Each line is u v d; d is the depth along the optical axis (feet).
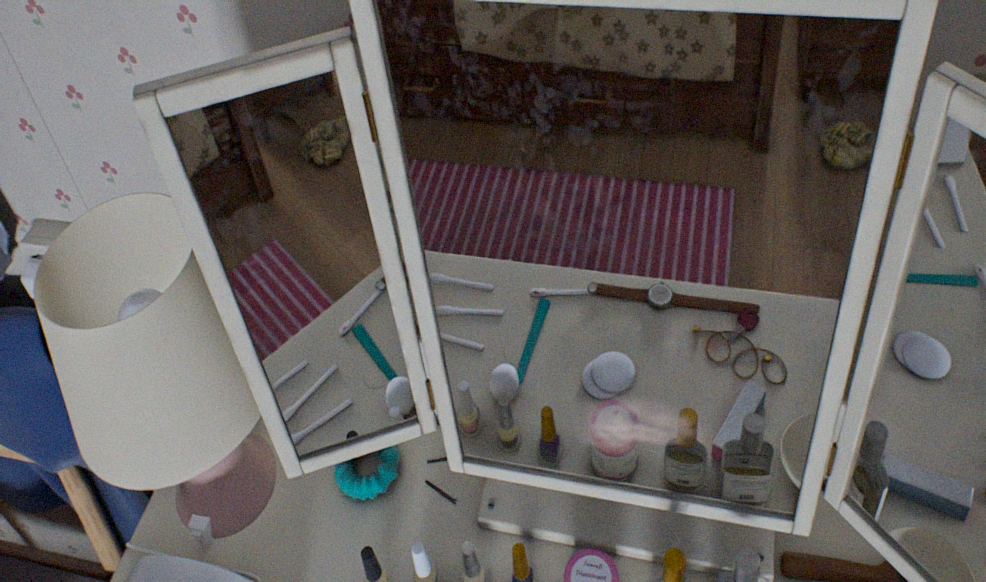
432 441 3.633
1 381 3.776
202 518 3.414
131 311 2.907
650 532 3.220
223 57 2.786
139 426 2.809
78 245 2.999
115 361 2.685
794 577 3.088
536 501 3.350
